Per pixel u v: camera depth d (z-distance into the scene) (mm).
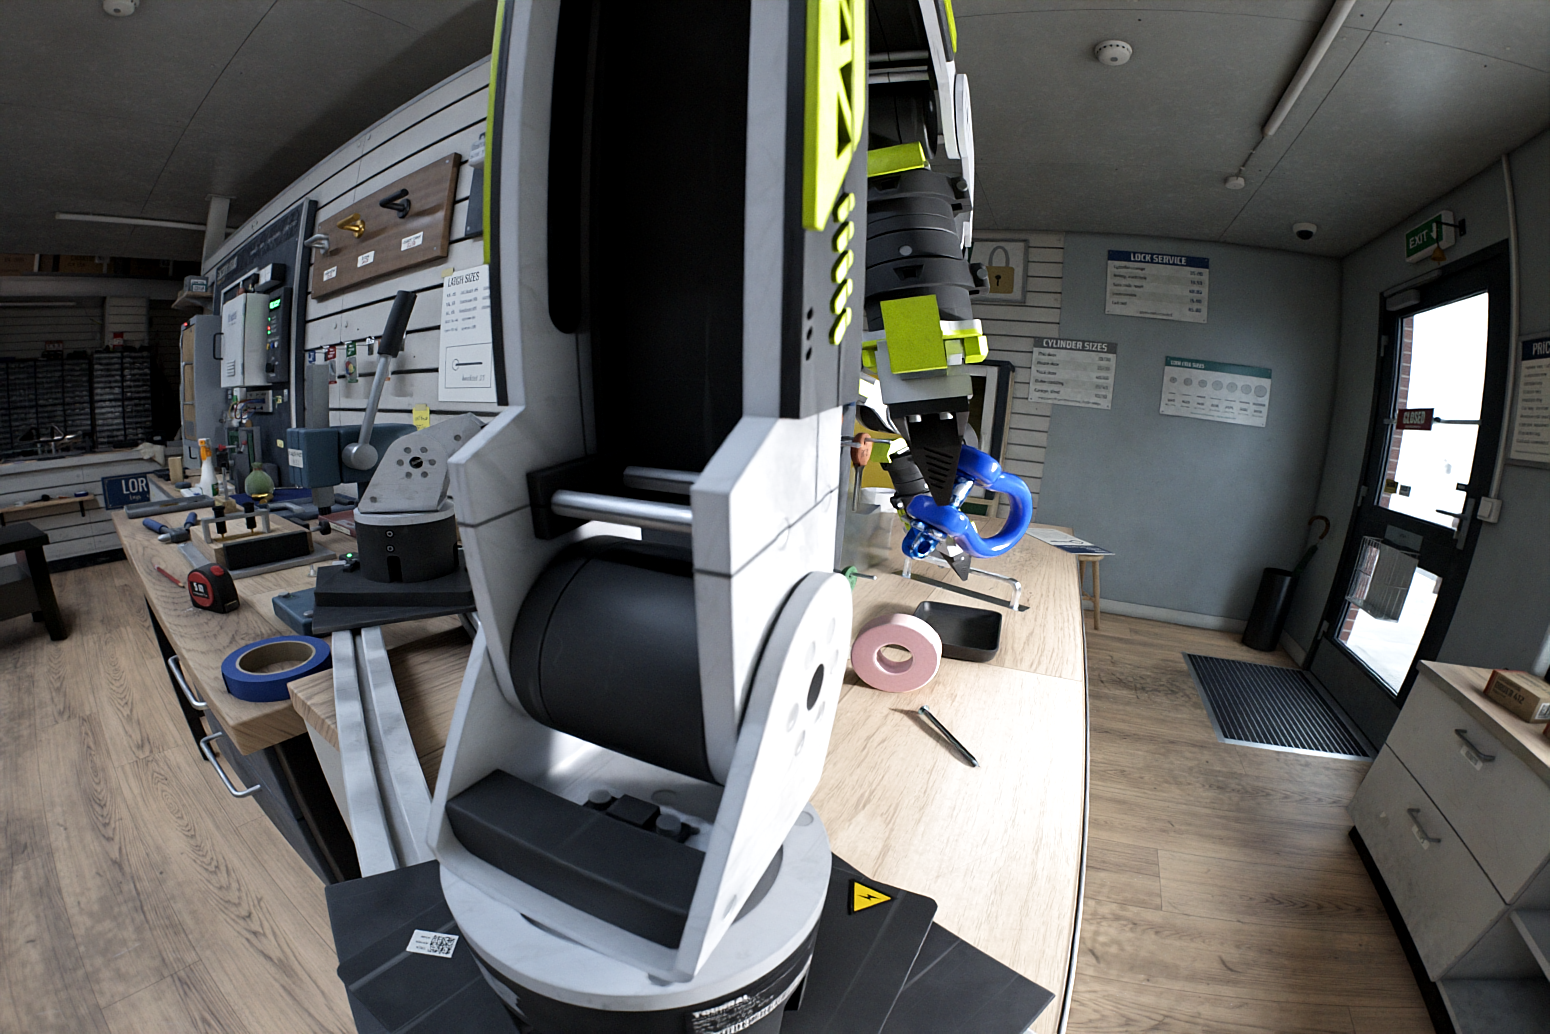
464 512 99
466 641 469
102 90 803
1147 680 2173
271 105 1274
